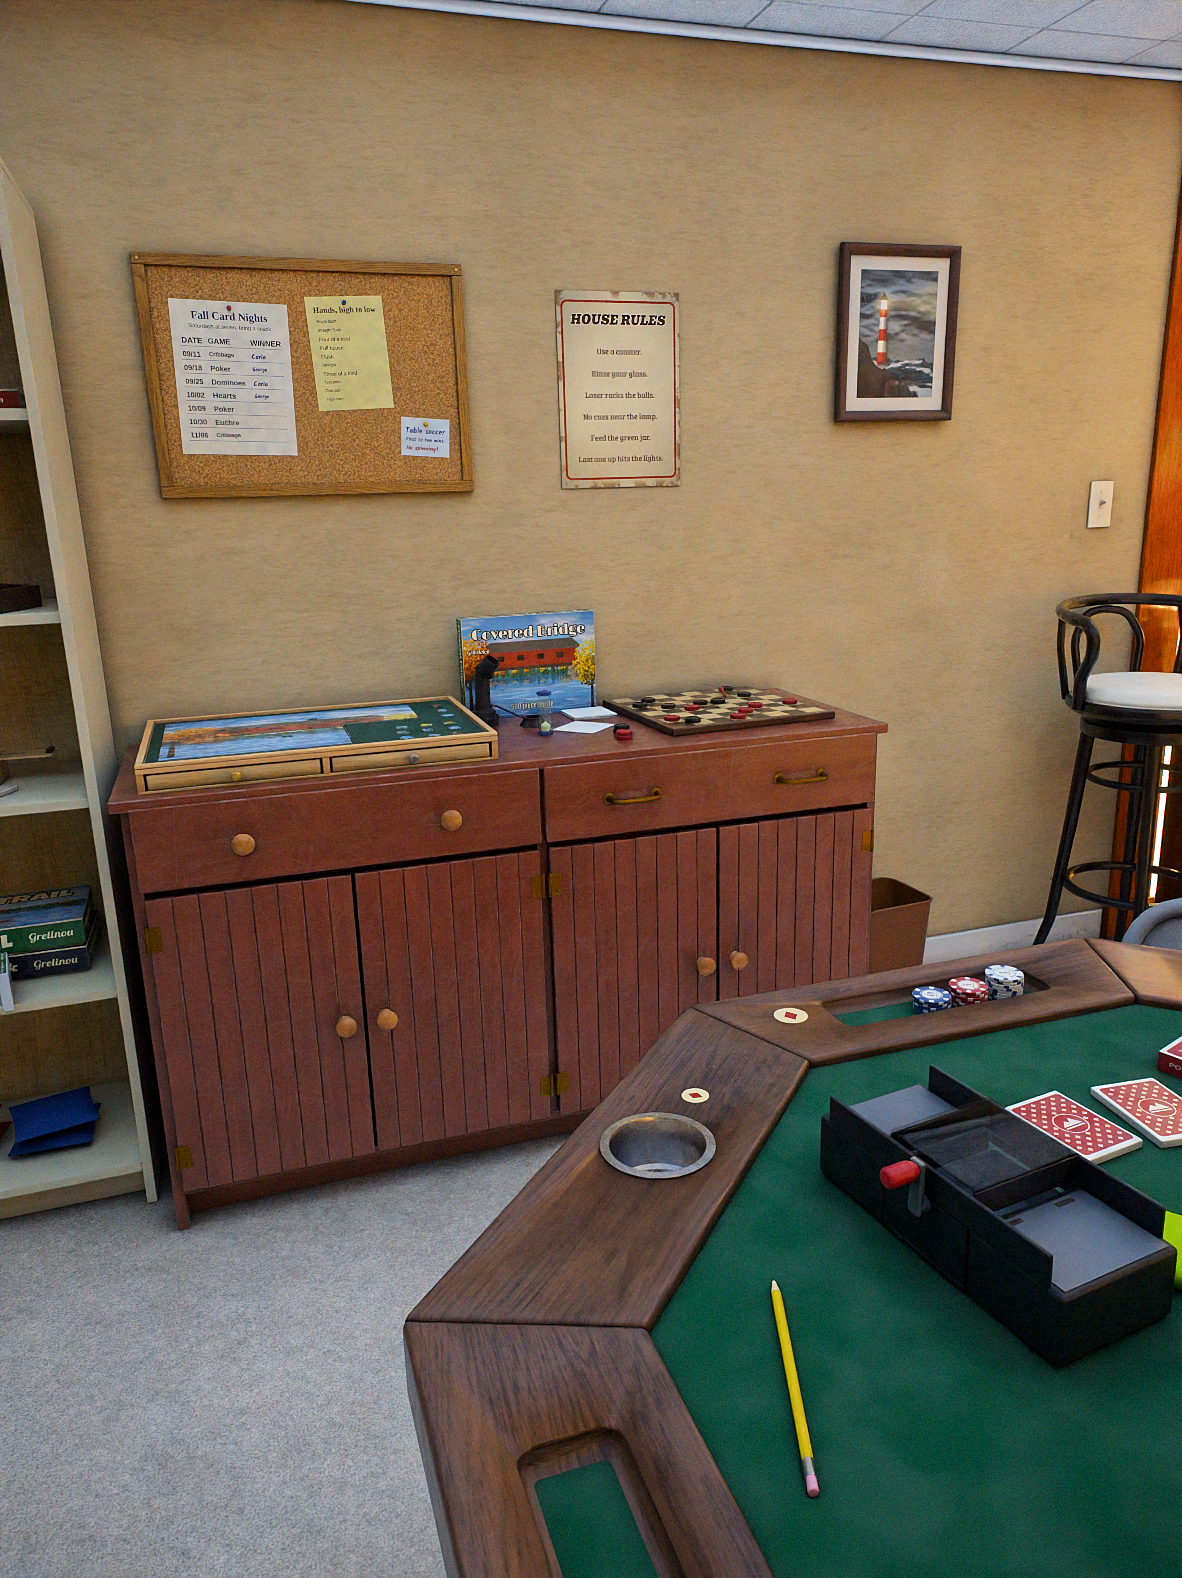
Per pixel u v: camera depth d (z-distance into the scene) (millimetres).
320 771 1959
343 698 2401
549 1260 788
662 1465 622
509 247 2291
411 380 2280
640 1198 854
